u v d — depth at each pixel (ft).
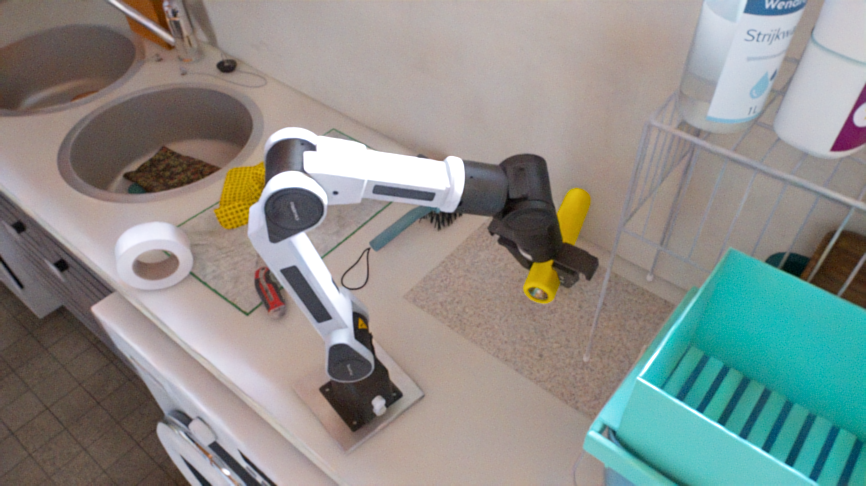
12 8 5.953
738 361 2.456
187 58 5.257
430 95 4.030
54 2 6.029
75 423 6.339
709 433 1.774
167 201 4.138
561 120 3.460
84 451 6.139
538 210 2.275
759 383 2.447
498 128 3.806
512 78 3.514
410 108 4.231
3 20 5.799
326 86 4.715
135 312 3.755
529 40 3.295
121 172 5.084
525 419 3.054
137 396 6.532
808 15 2.411
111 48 5.780
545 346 3.332
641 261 3.677
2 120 4.762
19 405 6.487
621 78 3.074
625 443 2.073
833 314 2.074
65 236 3.934
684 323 2.085
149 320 3.714
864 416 2.227
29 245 5.712
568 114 3.406
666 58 2.869
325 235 3.905
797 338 2.218
